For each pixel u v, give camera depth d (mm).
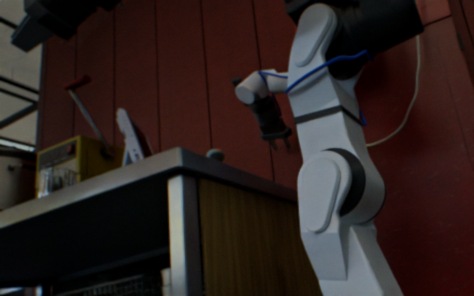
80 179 1057
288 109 1320
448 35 1030
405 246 948
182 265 583
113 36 1732
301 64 645
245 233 741
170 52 1582
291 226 938
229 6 1522
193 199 635
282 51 1383
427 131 991
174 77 1543
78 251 1135
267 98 1095
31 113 3023
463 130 961
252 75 1060
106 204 782
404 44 1070
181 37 1578
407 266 936
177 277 581
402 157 1000
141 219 940
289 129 1186
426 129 993
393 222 971
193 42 1548
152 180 705
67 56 1818
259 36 1435
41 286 1435
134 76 1627
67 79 1780
